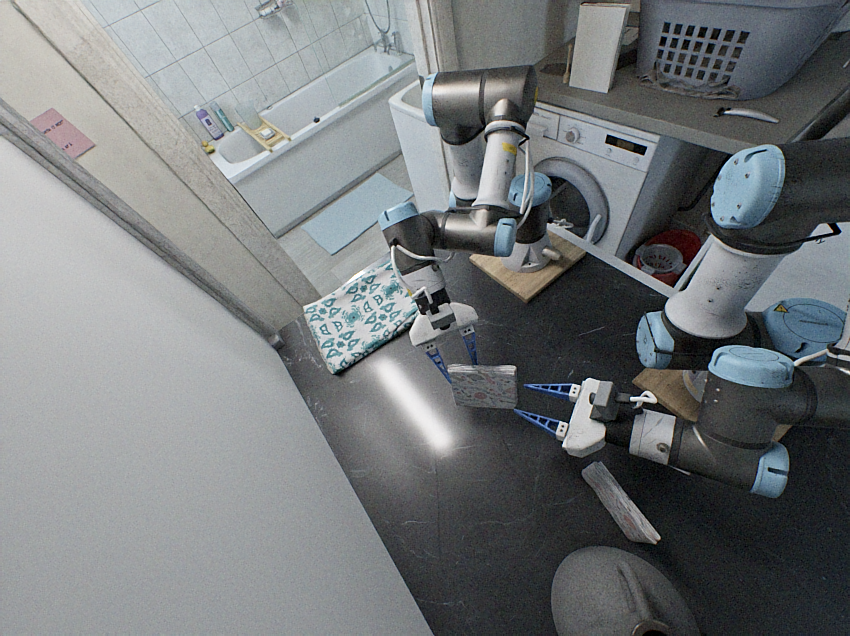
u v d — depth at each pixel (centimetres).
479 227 51.4
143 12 197.6
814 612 44.9
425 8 97.0
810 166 28.5
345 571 41.9
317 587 34.8
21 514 17.6
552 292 79.2
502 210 50.5
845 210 29.4
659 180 126.4
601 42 103.0
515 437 64.3
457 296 84.8
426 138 154.3
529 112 50.0
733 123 91.4
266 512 36.0
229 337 64.0
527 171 51.2
